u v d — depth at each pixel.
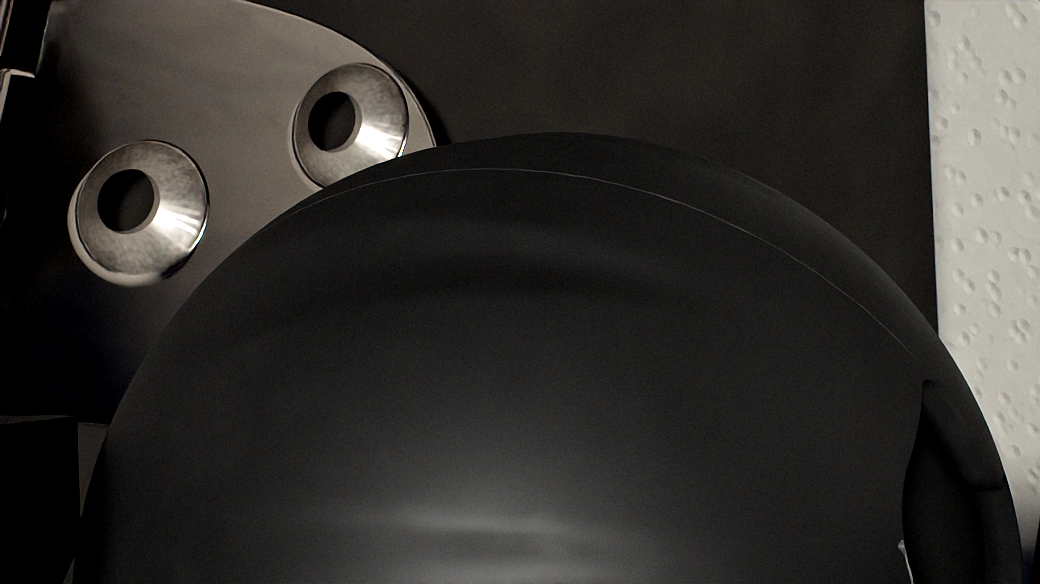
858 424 0.101
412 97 0.214
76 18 0.185
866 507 0.099
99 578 0.108
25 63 0.186
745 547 0.094
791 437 0.098
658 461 0.095
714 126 0.258
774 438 0.097
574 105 0.240
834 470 0.098
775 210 0.113
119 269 0.197
